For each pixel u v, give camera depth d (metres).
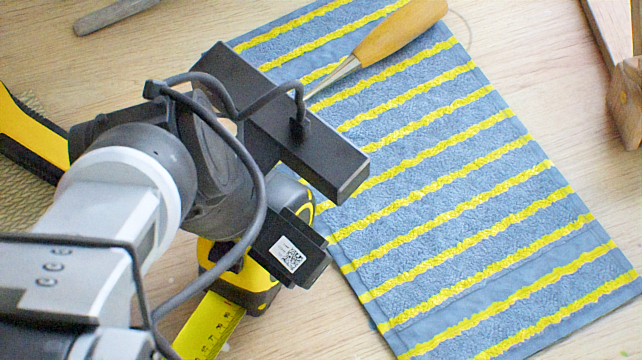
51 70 1.057
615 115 1.024
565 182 0.999
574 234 0.978
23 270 0.498
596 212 0.992
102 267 0.508
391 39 1.038
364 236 0.978
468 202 0.991
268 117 0.816
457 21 1.078
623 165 1.012
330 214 0.987
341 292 0.960
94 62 1.060
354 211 0.988
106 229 0.552
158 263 0.972
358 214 0.987
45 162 0.982
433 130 1.022
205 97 0.717
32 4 1.089
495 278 0.960
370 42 1.037
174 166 0.636
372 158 1.010
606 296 0.953
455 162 1.008
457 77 1.046
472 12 1.083
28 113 1.006
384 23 1.043
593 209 0.993
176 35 1.073
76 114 1.036
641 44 0.974
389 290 0.956
